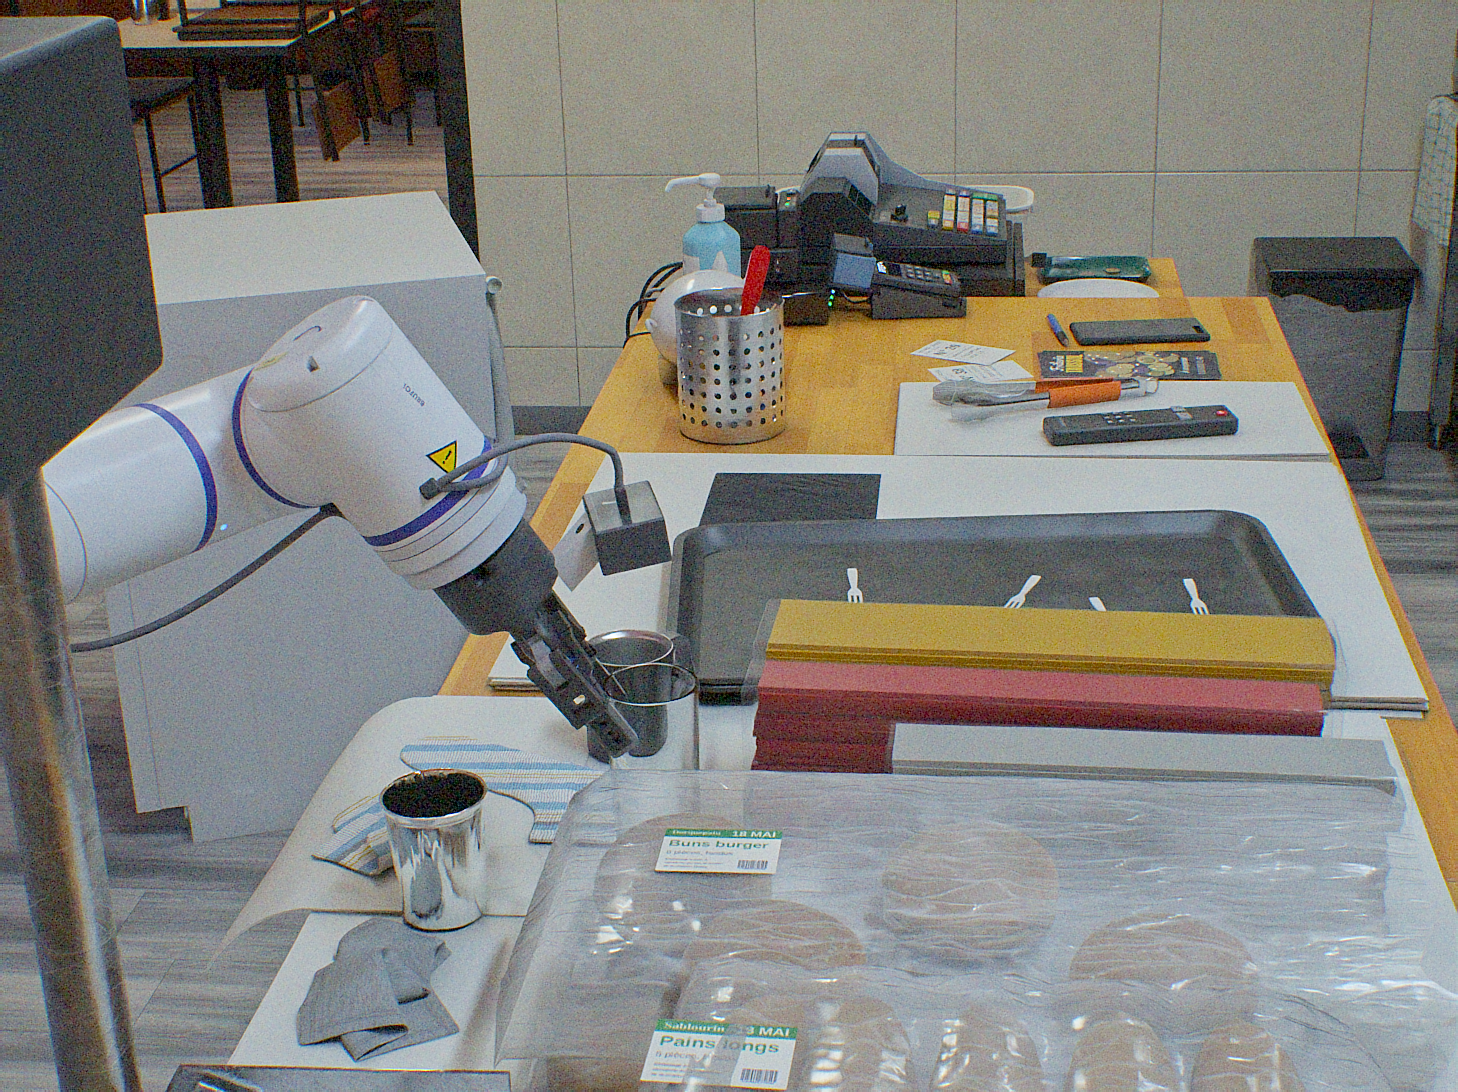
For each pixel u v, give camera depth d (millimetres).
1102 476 2236
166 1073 2872
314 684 3400
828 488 2223
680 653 1723
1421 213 4721
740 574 1994
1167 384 2528
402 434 1315
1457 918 1437
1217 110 4791
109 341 875
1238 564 1976
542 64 4918
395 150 8521
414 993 1376
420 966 1391
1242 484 2203
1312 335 4668
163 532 1324
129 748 3359
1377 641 1841
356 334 1296
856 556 2025
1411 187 4807
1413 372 4963
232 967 3106
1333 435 4752
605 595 1986
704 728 1729
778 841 1287
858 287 2840
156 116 9361
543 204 5040
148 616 3292
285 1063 1326
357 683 3416
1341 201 4836
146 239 912
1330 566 1997
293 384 1289
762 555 2035
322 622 3368
